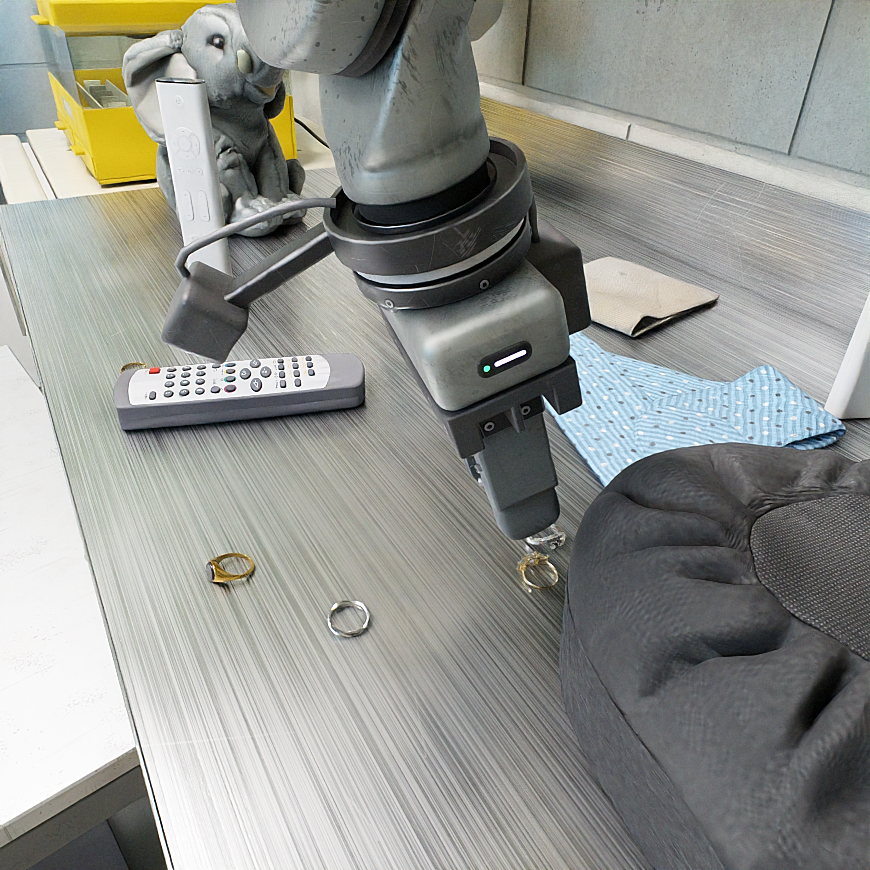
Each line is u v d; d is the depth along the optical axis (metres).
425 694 0.317
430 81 0.194
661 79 0.733
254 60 0.691
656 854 0.254
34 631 0.464
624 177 0.806
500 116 0.969
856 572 0.253
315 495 0.429
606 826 0.272
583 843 0.266
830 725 0.209
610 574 0.273
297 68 0.192
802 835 0.207
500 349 0.227
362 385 0.505
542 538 0.391
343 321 0.625
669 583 0.252
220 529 0.402
